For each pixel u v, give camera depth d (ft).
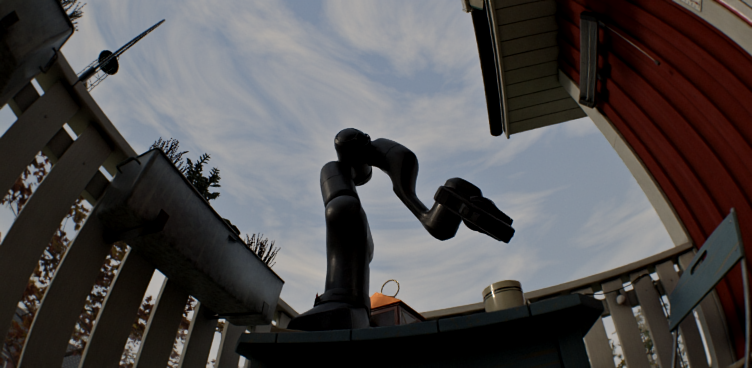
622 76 4.439
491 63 7.413
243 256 2.728
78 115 2.027
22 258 1.307
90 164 2.014
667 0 2.511
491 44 7.119
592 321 1.455
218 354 2.911
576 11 5.200
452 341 1.544
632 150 4.666
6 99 1.278
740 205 1.995
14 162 1.349
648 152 4.121
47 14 1.154
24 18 0.995
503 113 8.355
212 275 2.331
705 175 2.744
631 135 4.551
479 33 6.935
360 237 2.600
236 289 2.555
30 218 1.431
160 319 2.347
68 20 1.313
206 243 2.340
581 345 1.278
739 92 1.730
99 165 2.099
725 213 2.359
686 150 3.113
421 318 3.354
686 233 3.280
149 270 2.387
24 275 1.291
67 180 1.787
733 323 1.952
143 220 1.837
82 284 1.736
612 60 4.519
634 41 3.656
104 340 1.766
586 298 1.334
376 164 3.511
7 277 1.153
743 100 1.691
